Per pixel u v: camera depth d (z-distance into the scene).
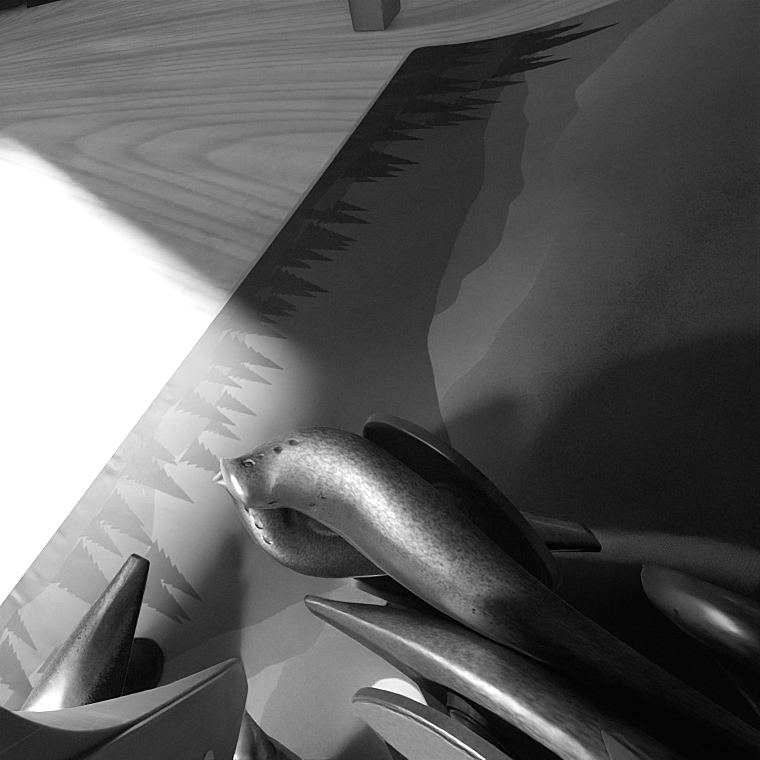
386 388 0.256
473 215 0.287
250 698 0.208
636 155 0.264
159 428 0.304
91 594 0.266
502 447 0.216
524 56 0.336
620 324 0.222
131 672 0.232
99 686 0.208
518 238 0.266
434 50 0.382
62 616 0.267
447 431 0.231
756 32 0.280
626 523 0.186
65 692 0.209
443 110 0.342
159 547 0.264
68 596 0.272
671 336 0.213
